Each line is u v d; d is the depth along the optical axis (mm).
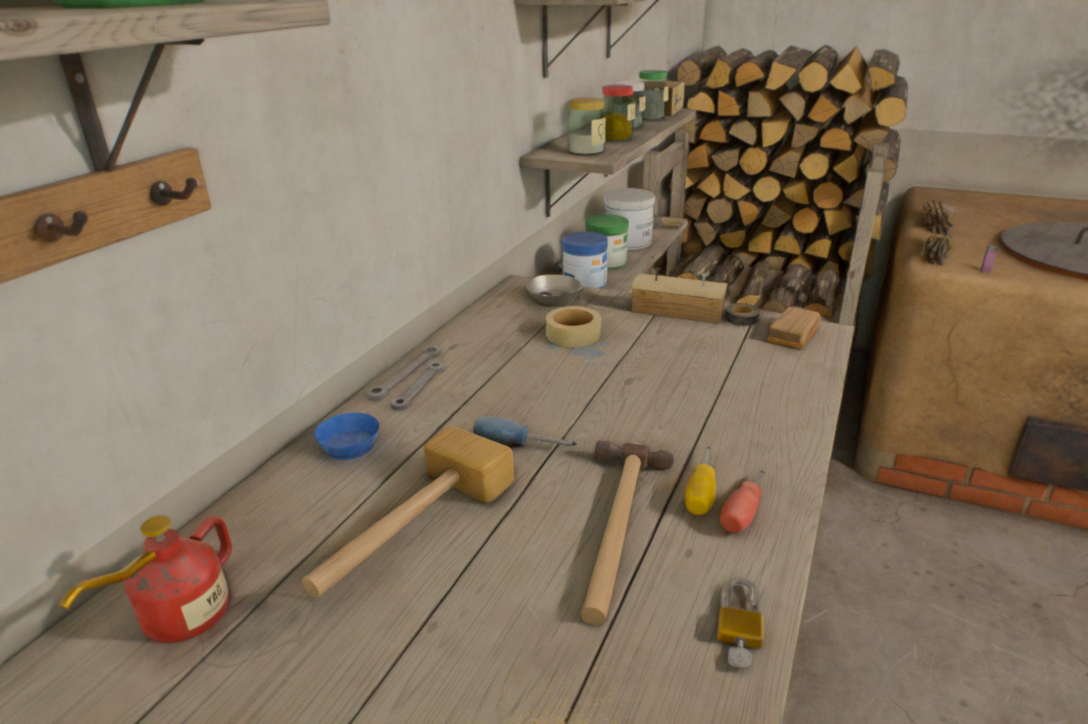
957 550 2042
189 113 809
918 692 1650
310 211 1012
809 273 2482
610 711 667
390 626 758
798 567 821
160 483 865
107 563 819
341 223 1076
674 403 1131
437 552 852
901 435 2199
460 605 781
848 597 1899
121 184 735
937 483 2220
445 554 849
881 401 2190
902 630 1803
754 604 759
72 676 710
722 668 706
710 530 877
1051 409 1989
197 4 622
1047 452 2028
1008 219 2370
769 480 960
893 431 2202
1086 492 2050
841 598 1897
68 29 485
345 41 1014
